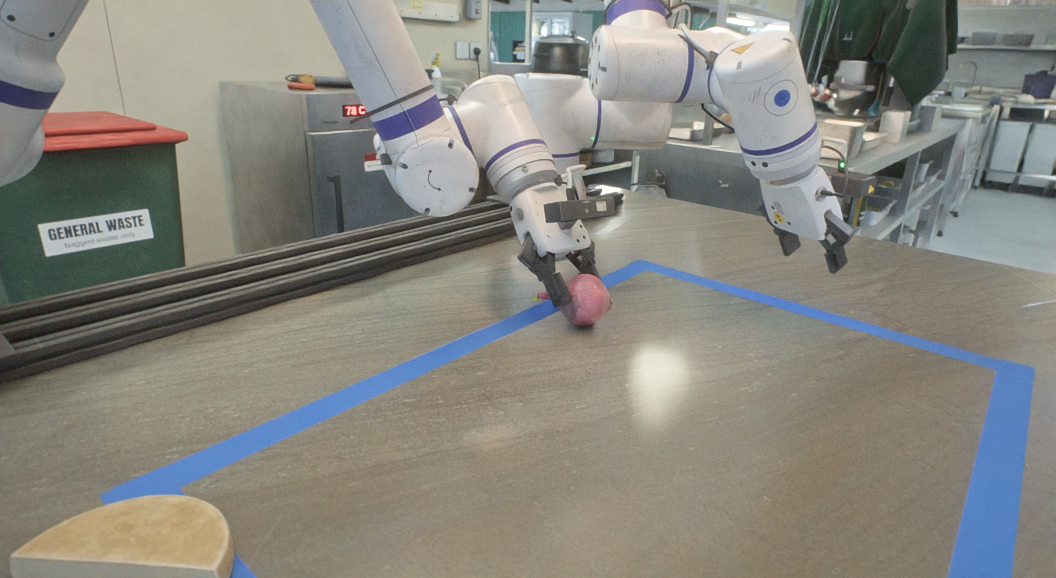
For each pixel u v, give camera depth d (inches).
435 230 46.04
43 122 62.18
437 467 21.53
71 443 21.92
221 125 94.10
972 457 23.47
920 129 104.32
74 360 27.27
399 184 27.77
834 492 21.18
